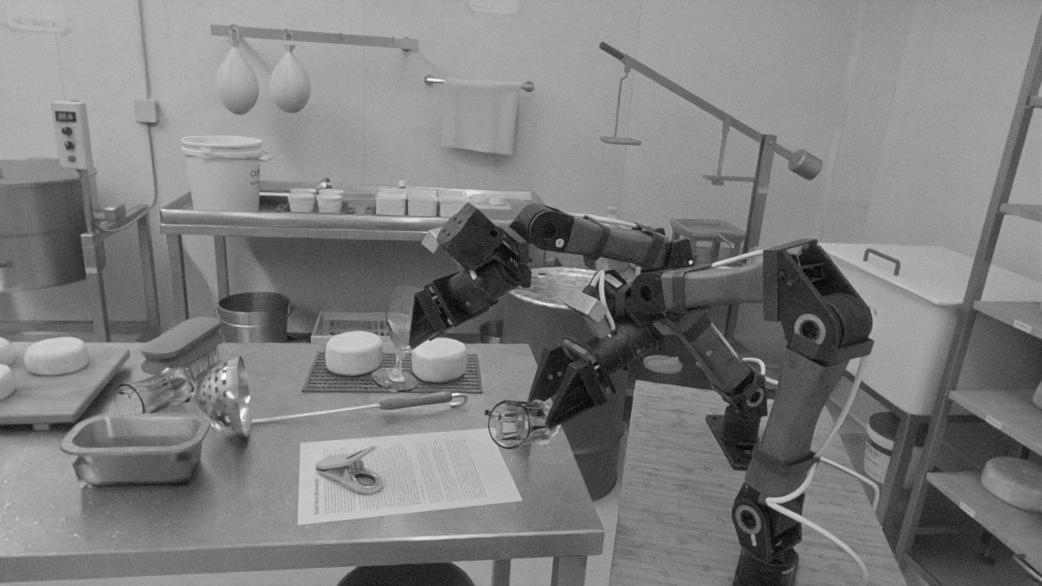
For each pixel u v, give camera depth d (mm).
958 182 2751
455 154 3265
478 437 1157
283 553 882
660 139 3388
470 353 1486
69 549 843
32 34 2859
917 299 2055
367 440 1125
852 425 3259
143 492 958
